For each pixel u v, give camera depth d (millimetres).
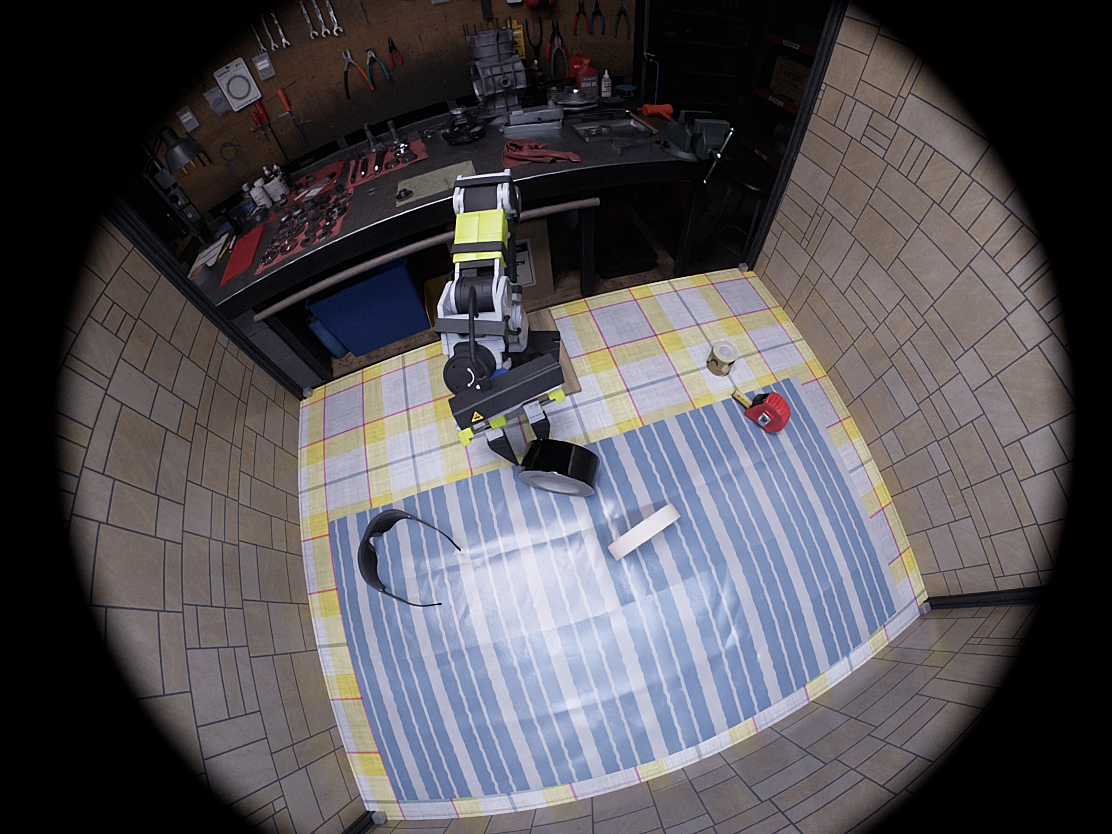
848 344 581
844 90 328
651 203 2329
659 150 1065
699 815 262
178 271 338
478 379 369
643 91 1442
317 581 541
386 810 354
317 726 380
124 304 249
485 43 913
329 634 499
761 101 3909
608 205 2006
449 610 522
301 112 1009
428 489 612
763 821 209
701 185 1220
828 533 532
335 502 606
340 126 1160
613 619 507
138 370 273
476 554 561
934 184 279
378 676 470
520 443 641
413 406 685
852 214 451
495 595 532
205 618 287
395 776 387
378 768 392
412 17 839
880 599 465
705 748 400
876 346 510
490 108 1190
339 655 483
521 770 401
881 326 485
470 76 1176
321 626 504
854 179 411
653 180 1102
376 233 983
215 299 911
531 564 551
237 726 248
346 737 414
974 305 292
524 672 477
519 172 1010
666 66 2895
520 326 563
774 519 555
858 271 493
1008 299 238
